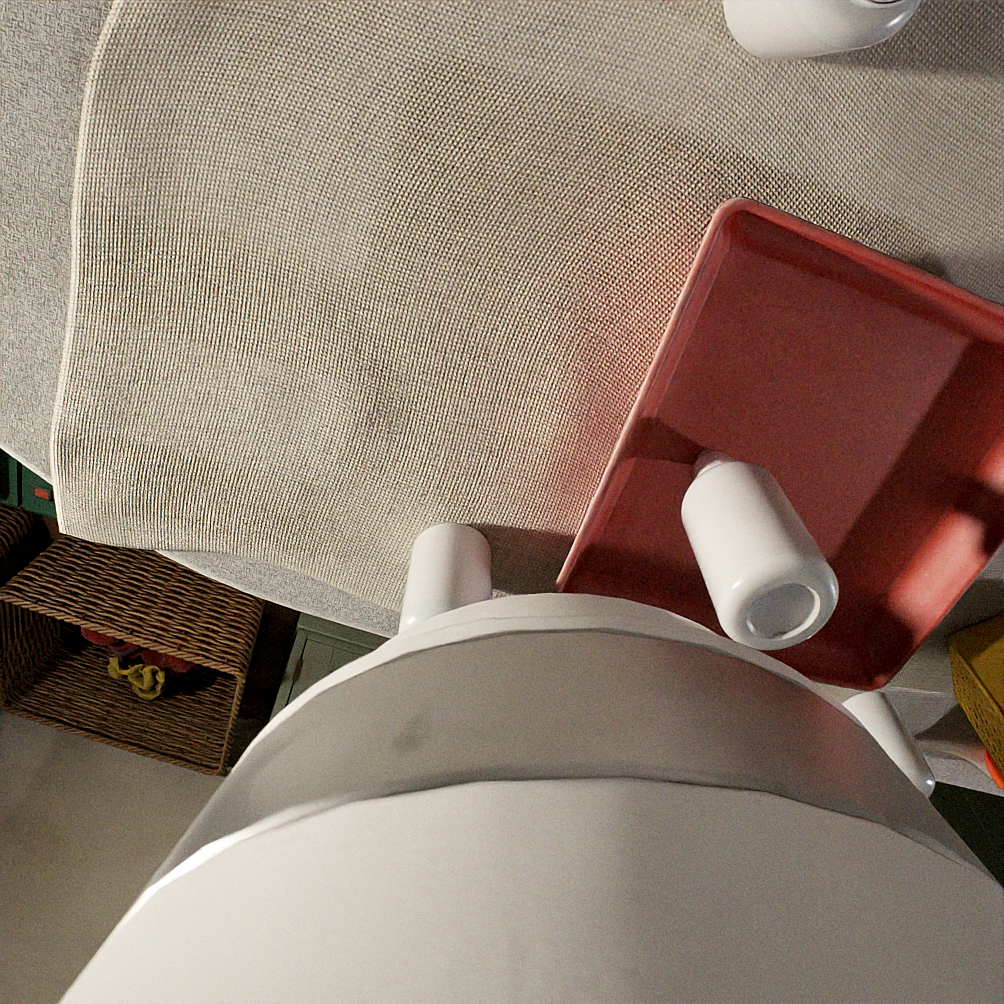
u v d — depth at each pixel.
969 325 0.223
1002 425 0.251
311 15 0.190
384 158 0.215
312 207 0.224
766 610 0.190
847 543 0.286
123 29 0.188
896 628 0.301
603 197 0.222
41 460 0.283
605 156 0.214
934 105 0.199
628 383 0.260
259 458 0.281
